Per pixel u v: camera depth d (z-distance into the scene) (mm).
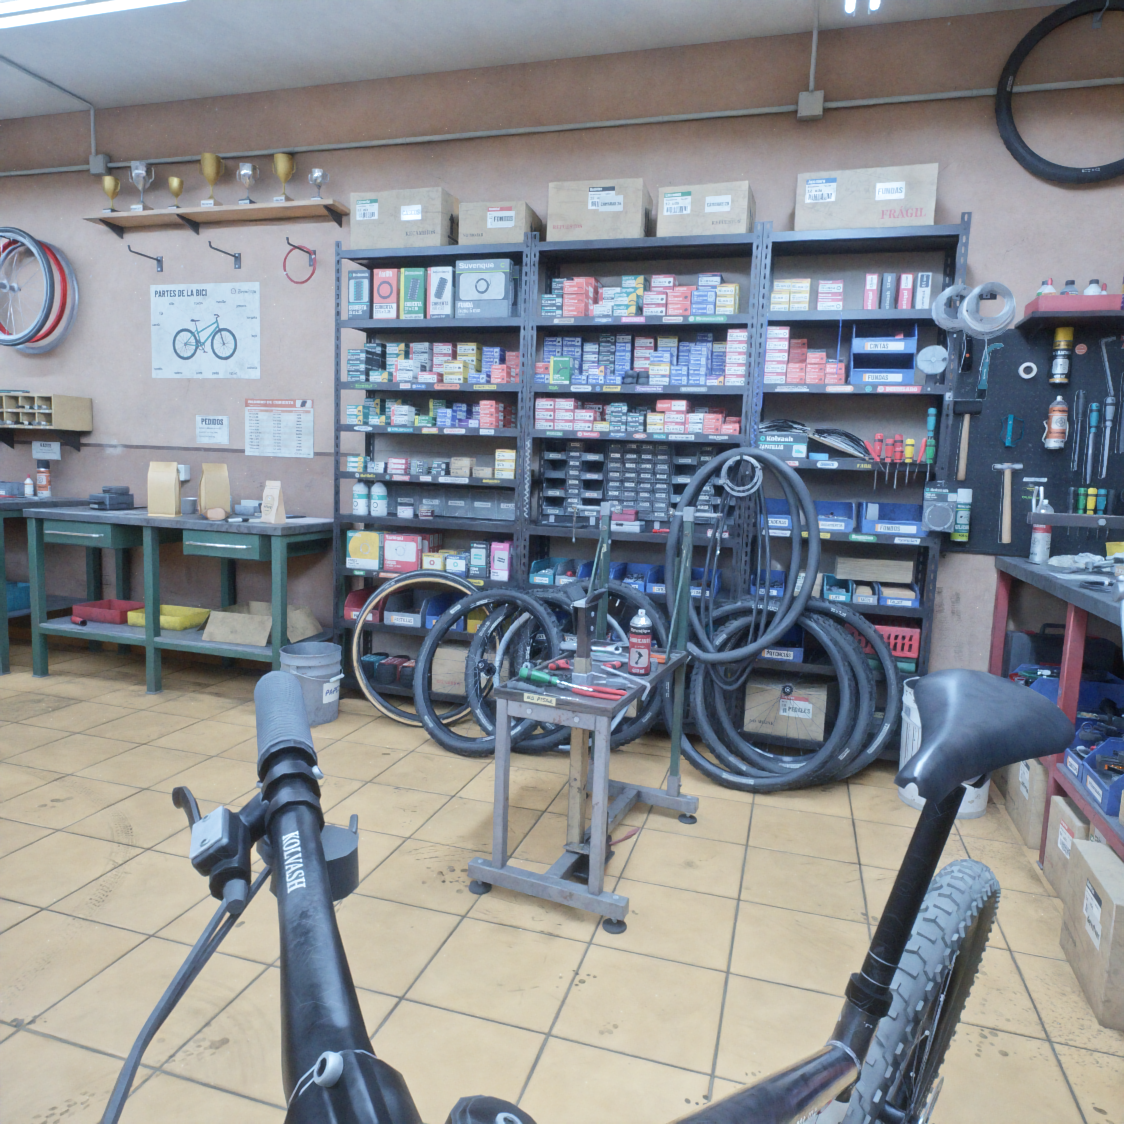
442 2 3171
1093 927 1828
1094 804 2103
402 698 3945
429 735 3430
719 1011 1749
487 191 3732
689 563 2600
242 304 4168
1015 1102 1525
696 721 3063
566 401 3432
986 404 3213
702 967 1905
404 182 3845
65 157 4396
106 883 2164
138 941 1915
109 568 4601
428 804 2741
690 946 1984
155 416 4401
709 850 2490
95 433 4531
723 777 2971
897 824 2733
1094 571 2797
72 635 3960
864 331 3326
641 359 3472
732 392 3202
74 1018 1648
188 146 4166
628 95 3506
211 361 4258
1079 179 2993
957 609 3338
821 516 3268
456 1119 254
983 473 3241
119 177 4308
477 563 3625
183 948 1895
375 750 3228
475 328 3736
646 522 3517
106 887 2144
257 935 1957
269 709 514
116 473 4517
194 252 4222
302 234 4030
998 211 3148
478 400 3845
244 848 394
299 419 4139
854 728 3023
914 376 3289
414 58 3623
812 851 2511
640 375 3344
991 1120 1480
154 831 2469
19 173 4468
